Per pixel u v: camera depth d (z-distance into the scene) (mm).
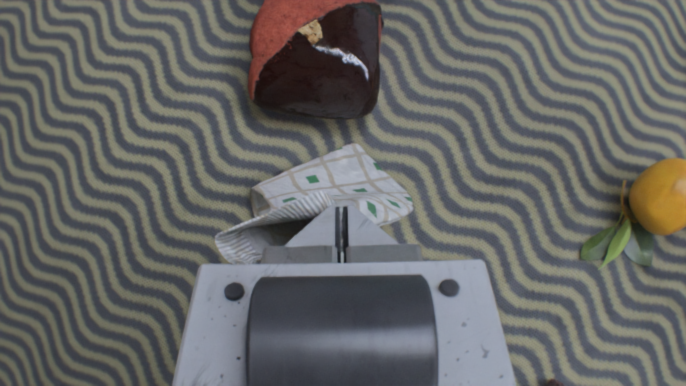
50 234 353
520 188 344
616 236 328
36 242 353
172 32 370
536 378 326
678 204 291
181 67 366
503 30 360
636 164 343
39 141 364
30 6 382
